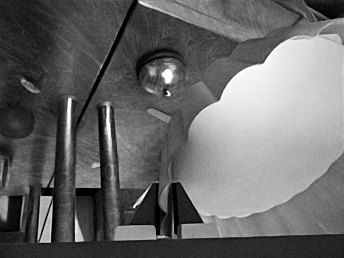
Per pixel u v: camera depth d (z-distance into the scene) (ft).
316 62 0.451
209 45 1.475
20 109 1.527
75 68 1.455
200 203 0.558
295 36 0.292
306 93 0.481
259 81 0.439
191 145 0.469
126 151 2.393
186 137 0.336
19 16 1.150
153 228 0.354
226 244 0.285
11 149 2.044
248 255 0.272
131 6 1.243
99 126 1.676
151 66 1.409
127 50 1.407
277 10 2.174
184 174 0.501
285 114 0.493
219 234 0.342
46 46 1.304
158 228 0.402
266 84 0.446
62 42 1.299
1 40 1.235
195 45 1.458
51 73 1.457
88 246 0.286
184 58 1.529
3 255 0.277
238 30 1.548
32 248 0.284
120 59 1.453
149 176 3.007
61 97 1.614
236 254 0.273
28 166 2.324
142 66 1.466
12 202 7.517
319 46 0.436
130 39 1.350
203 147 0.479
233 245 0.284
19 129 1.502
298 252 0.274
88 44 1.334
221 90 0.308
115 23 1.257
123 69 1.521
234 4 1.775
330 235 0.294
